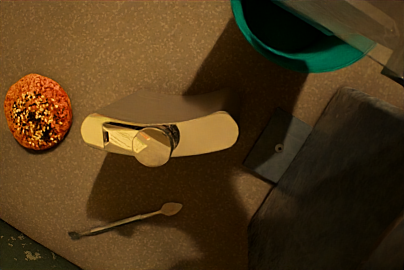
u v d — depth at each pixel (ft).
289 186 0.869
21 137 1.018
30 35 0.981
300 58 0.734
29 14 0.965
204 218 1.063
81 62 0.984
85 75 0.992
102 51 0.969
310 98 0.935
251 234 0.946
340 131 0.742
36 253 1.136
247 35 0.595
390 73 0.244
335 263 0.493
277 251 0.720
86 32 0.960
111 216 1.101
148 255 1.122
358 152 0.613
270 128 0.949
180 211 1.066
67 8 0.948
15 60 1.006
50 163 1.079
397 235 0.286
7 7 0.966
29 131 1.007
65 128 1.008
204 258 1.100
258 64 0.929
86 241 1.139
